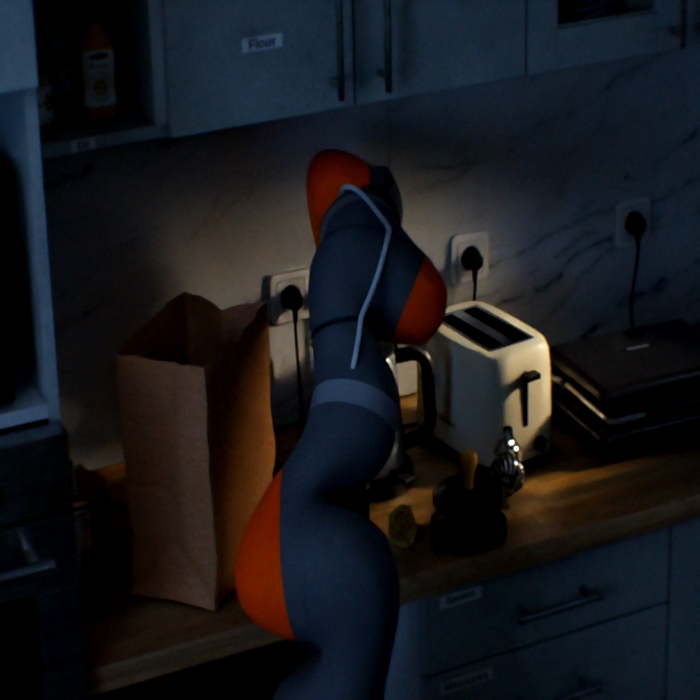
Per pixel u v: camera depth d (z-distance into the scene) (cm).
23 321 286.9
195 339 322.9
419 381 358.8
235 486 310.8
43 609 284.3
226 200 348.1
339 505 286.7
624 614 340.0
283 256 356.3
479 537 323.6
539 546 325.0
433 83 322.9
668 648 346.8
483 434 343.7
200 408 296.7
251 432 315.0
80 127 305.6
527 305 383.1
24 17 261.4
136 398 300.9
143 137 305.0
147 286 345.9
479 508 319.8
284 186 352.4
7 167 281.8
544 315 385.6
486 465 345.1
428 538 326.6
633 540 336.2
